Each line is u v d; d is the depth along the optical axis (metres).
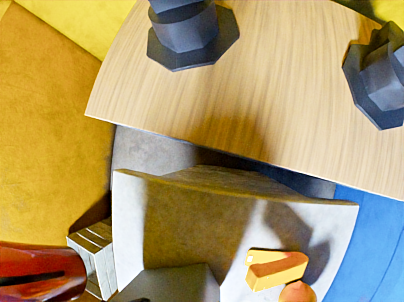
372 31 0.179
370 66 0.158
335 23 0.205
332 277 0.185
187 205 0.246
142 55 0.283
